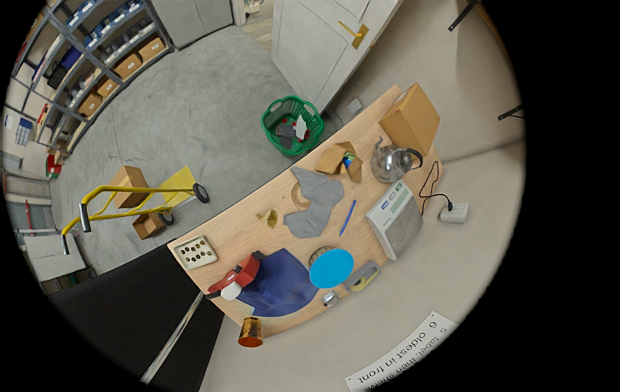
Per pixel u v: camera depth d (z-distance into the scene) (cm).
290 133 142.5
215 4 135.8
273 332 34.7
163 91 159.7
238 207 47.7
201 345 25.4
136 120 151.7
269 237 45.5
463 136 35.0
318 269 35.7
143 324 18.0
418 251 31.6
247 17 191.2
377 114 55.4
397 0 24.3
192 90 158.7
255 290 38.4
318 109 129.6
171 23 126.0
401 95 54.1
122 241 118.1
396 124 45.9
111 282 21.9
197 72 164.6
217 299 39.2
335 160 43.8
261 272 41.8
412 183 48.6
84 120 133.4
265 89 158.1
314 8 65.3
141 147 144.2
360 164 44.2
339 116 137.7
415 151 32.1
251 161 141.7
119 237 119.0
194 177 138.0
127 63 138.6
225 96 156.3
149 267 43.2
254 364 18.7
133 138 146.6
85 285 11.9
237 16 167.2
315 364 13.1
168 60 171.8
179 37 151.5
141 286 31.7
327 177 49.2
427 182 48.4
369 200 47.7
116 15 83.6
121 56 120.6
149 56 158.3
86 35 71.3
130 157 141.5
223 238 45.3
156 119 151.4
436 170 49.6
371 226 44.3
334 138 52.8
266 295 36.5
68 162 137.4
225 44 175.2
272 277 41.3
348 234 45.2
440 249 22.7
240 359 22.2
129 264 35.6
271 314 35.4
